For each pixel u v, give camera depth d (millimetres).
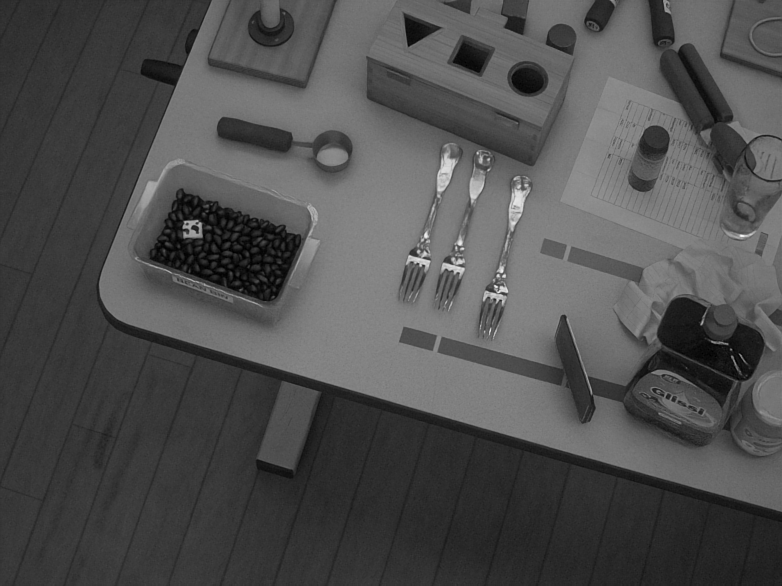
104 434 2471
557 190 1812
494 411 1707
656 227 1796
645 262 1779
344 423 2487
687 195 1813
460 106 1774
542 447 1695
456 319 1747
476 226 1792
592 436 1698
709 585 2394
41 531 2406
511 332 1743
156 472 2449
